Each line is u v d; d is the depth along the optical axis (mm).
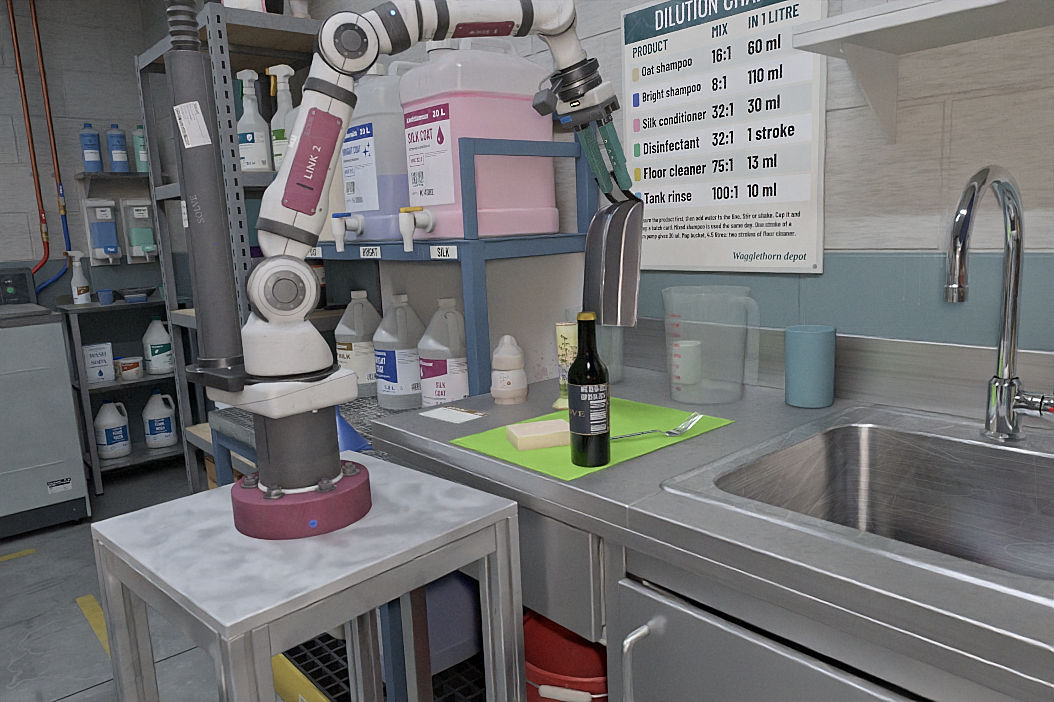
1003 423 1000
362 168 1718
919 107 1129
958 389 1129
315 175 891
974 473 1006
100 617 2434
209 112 912
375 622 1258
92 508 3436
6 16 3478
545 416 1239
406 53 2118
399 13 903
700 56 1391
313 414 909
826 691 697
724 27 1345
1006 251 977
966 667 587
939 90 1105
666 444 1057
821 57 1221
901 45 1069
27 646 2280
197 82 898
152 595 839
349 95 893
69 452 3162
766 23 1284
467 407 1332
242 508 896
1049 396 966
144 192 3927
